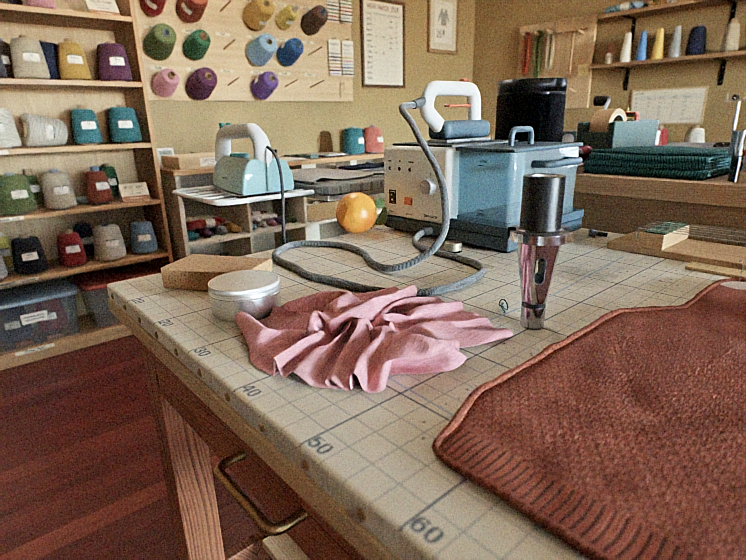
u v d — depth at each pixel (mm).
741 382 398
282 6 2943
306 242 878
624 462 310
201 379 473
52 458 1585
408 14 3624
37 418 1804
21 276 2172
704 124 3049
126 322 649
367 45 3430
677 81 3107
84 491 1438
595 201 1023
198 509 808
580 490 288
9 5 1911
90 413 1828
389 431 356
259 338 470
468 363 451
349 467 320
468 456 319
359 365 413
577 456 317
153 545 1248
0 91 2178
